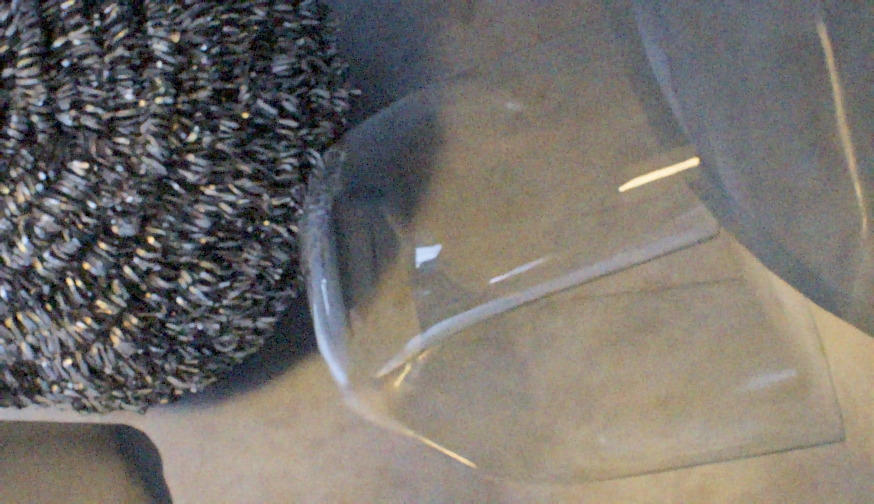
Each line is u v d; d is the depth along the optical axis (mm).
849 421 284
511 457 296
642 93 307
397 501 299
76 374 281
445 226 310
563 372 298
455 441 299
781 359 289
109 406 292
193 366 289
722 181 299
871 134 295
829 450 284
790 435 286
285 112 277
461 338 304
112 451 122
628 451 292
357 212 314
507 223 307
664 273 298
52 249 273
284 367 310
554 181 307
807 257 293
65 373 284
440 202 311
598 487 291
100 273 272
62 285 275
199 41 271
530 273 304
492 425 299
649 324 296
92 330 279
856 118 296
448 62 317
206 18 273
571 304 300
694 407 291
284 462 306
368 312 309
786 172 297
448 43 318
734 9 307
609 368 296
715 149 301
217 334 283
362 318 309
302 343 311
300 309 312
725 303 294
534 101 311
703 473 288
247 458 308
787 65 302
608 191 304
